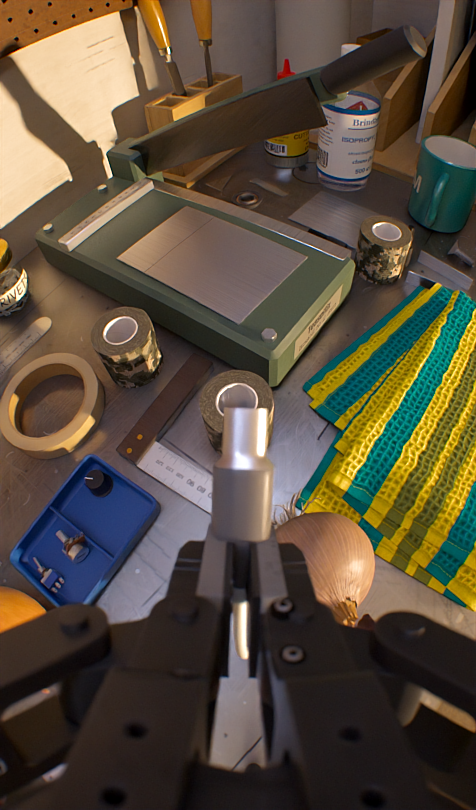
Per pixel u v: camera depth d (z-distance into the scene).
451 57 0.440
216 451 0.329
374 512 0.291
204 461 0.328
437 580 0.266
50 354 0.368
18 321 0.420
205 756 0.050
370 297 0.395
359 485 0.296
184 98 0.437
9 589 0.245
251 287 0.341
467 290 0.394
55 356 0.366
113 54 0.398
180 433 0.341
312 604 0.070
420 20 0.684
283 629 0.063
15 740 0.052
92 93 0.416
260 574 0.082
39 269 0.458
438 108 0.435
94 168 0.495
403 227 0.372
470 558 0.258
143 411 0.353
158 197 0.423
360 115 0.383
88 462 0.322
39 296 0.435
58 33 0.324
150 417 0.336
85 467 0.322
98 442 0.343
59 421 0.355
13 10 0.250
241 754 0.225
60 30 0.307
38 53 0.326
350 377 0.346
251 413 0.097
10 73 0.319
